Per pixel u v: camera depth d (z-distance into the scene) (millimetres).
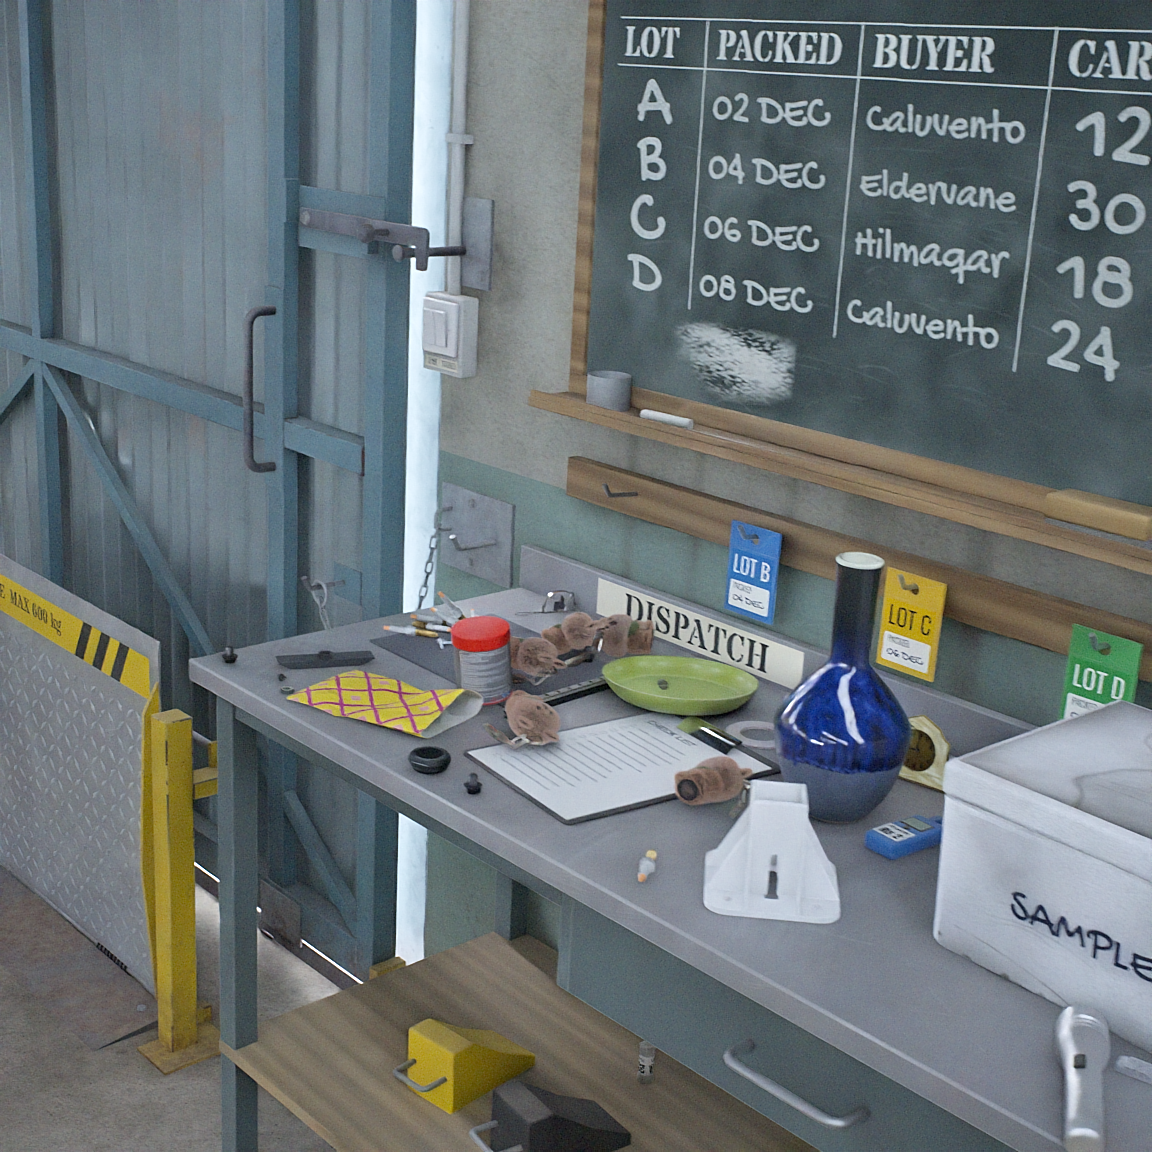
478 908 2907
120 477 3527
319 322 2885
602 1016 2534
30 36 3421
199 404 3142
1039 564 1958
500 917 2744
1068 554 1927
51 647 3066
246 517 3172
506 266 2576
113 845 3005
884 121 1991
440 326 2641
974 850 1545
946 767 1556
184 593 3429
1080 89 1798
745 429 2225
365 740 2009
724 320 2231
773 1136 2269
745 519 2259
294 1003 3053
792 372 2159
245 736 2267
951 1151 1437
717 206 2208
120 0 3204
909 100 1961
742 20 2126
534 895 2782
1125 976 1442
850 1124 1484
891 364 2041
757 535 2206
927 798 1933
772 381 2185
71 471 3695
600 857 1743
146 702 2818
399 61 2564
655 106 2261
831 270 2086
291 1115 2731
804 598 2236
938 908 1594
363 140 2732
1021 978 1530
